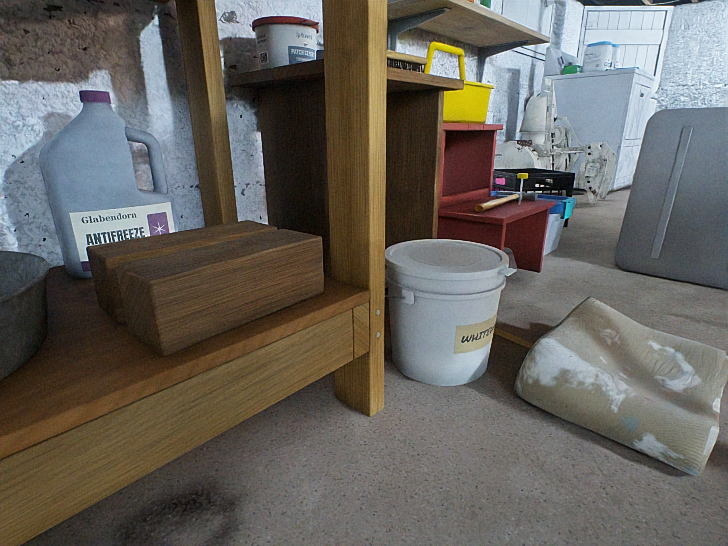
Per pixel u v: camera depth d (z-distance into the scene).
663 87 4.988
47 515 0.369
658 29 4.842
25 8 0.686
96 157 0.659
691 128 1.312
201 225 1.000
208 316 0.481
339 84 0.584
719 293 1.262
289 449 0.649
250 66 1.001
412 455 0.635
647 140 1.398
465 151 1.538
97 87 0.784
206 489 0.577
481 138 1.484
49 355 0.456
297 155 0.938
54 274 0.724
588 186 2.836
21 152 0.723
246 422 0.710
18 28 0.685
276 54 0.876
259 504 0.552
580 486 0.577
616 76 3.111
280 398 0.550
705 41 4.647
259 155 1.070
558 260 1.601
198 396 0.457
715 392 0.733
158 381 0.419
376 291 0.655
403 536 0.507
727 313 1.123
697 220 1.318
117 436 0.400
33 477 0.354
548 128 2.808
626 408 0.649
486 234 1.191
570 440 0.663
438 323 0.757
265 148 1.013
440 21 1.321
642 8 4.751
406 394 0.784
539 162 2.849
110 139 0.676
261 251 0.525
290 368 0.552
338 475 0.599
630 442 0.628
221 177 0.879
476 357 0.800
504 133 3.931
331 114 0.608
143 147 0.863
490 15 1.280
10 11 0.673
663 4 4.755
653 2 4.746
